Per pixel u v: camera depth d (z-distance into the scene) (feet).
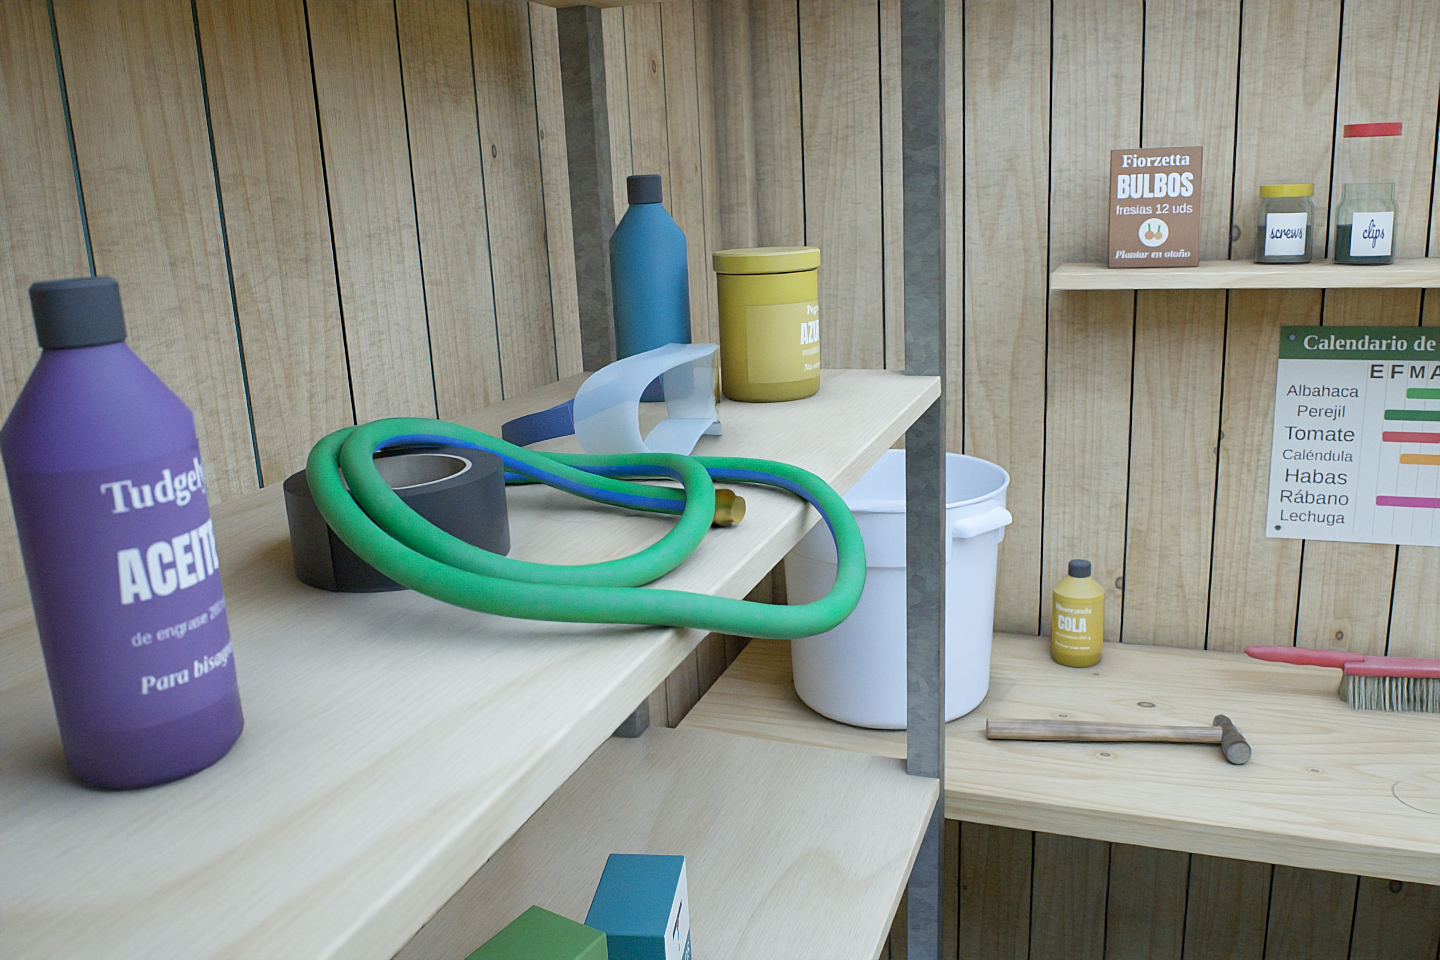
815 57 5.479
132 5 2.393
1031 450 5.582
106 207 2.363
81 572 1.181
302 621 1.753
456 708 1.429
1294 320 5.019
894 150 5.457
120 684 1.216
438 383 3.515
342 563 1.862
